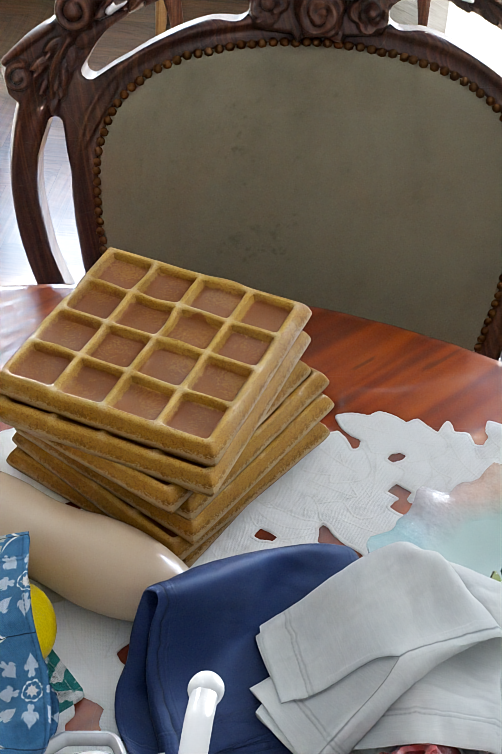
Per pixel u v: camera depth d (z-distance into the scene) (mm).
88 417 741
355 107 992
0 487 732
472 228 1032
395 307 1074
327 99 992
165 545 755
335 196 1025
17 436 827
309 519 811
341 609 704
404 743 641
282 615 725
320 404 831
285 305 818
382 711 652
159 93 1002
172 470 724
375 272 1057
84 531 720
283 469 812
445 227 1032
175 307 810
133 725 684
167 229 1054
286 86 991
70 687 705
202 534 753
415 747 622
